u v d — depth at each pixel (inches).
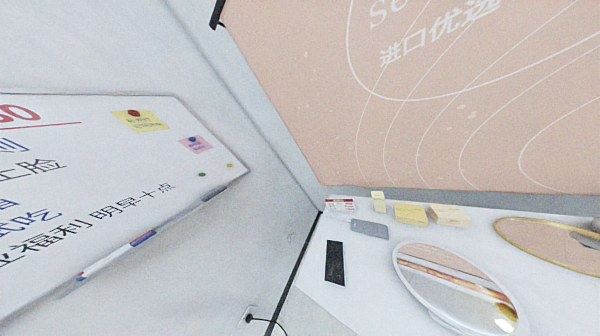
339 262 15.76
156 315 14.61
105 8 14.17
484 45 9.21
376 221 19.42
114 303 12.53
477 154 14.15
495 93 10.57
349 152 21.50
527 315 8.83
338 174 27.64
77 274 10.67
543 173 12.89
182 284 16.71
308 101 18.16
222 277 20.71
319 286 14.45
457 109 12.22
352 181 27.24
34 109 10.37
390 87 13.17
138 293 13.77
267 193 31.02
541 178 13.23
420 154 16.79
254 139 29.63
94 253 11.76
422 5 9.11
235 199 24.09
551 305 8.86
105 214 12.46
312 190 42.75
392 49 11.23
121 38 14.87
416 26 9.85
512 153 12.88
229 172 23.31
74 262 10.97
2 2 10.06
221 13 14.71
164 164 16.32
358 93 14.61
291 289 33.26
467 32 9.12
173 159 17.10
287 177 38.54
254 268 25.71
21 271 9.37
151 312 14.34
